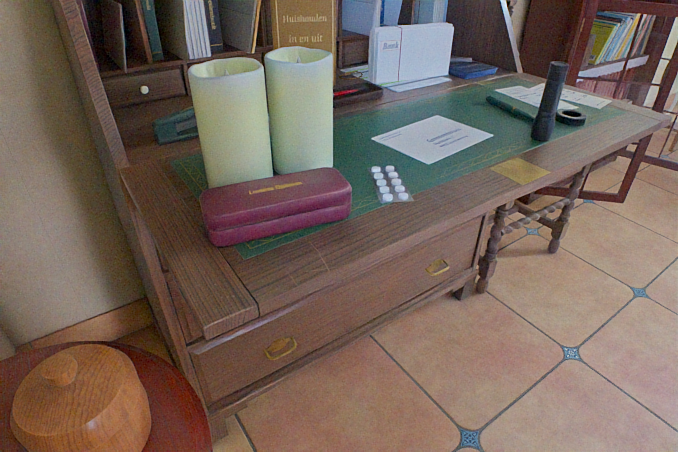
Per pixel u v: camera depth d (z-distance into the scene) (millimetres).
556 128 697
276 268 401
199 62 816
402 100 807
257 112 448
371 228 456
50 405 283
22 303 1047
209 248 425
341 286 993
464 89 869
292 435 1018
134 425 314
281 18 794
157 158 598
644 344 1237
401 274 1115
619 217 1819
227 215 406
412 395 1110
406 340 1264
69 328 1150
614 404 1075
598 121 728
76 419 279
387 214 478
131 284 1208
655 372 1153
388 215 477
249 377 959
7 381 387
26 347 1100
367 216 475
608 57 1806
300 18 799
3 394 375
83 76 560
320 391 1121
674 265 1545
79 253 1075
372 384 1139
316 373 1168
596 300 1396
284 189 443
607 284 1461
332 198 442
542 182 564
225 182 477
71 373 288
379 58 857
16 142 877
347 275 415
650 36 1943
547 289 1444
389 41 846
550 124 632
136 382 320
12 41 790
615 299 1399
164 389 385
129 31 833
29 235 982
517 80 932
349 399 1101
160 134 628
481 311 1361
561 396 1099
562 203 1444
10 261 983
